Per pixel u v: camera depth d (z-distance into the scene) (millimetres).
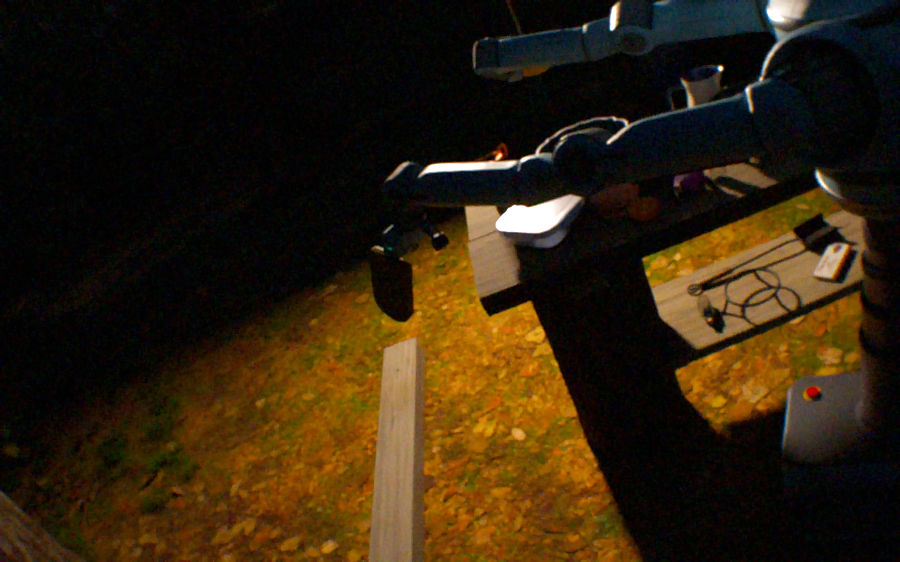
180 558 2454
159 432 3153
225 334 3851
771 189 1541
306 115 5955
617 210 1688
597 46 1546
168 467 2948
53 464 3409
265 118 5658
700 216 1570
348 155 5504
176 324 4235
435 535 2134
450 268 3467
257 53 5643
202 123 9172
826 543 1526
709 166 1084
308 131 5959
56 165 7263
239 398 3250
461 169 1290
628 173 1109
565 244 1694
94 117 8534
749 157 1014
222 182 6401
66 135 7292
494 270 1726
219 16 5312
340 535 2284
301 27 12076
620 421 2012
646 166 1084
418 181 1331
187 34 5312
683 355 1879
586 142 1124
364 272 3787
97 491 3007
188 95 11352
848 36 872
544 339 2737
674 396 2025
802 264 1954
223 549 2419
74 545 2702
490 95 5349
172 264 5096
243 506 2592
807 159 984
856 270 1826
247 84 5541
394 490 2247
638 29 1460
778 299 1848
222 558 2378
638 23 1455
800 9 1008
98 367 4195
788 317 1834
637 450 2057
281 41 10797
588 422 2098
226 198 5929
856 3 931
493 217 1950
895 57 938
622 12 1482
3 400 3441
